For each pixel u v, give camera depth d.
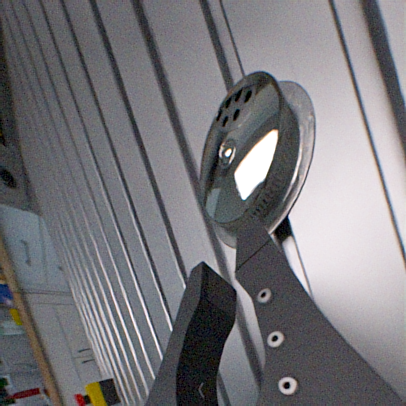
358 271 0.080
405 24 0.057
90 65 0.175
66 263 0.446
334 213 0.080
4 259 0.899
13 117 0.518
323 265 0.088
